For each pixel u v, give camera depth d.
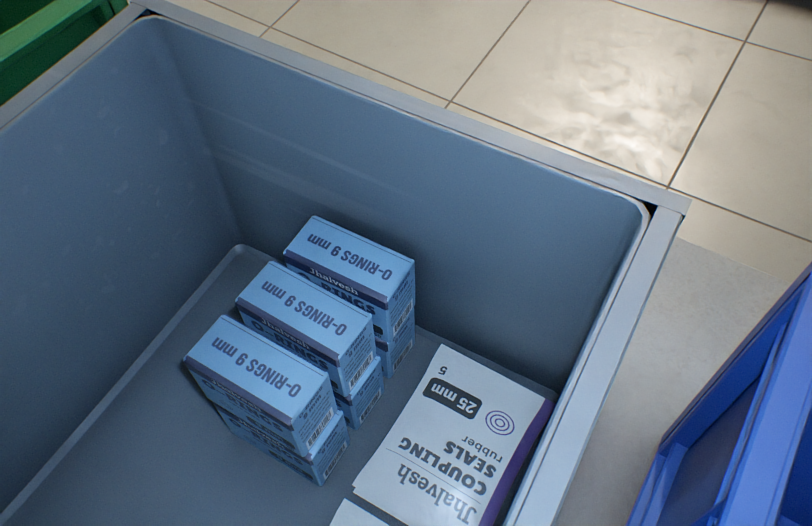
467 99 0.928
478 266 0.392
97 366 0.447
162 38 0.375
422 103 0.329
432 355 0.484
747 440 0.241
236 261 0.530
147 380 0.477
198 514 0.427
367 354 0.408
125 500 0.433
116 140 0.381
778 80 0.936
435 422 0.432
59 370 0.417
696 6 1.024
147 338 0.482
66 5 0.370
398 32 1.005
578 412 0.243
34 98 0.333
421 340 0.490
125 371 0.475
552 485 0.230
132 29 0.361
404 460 0.420
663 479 0.408
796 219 0.810
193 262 0.493
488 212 0.349
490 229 0.359
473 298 0.423
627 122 0.900
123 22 0.363
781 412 0.243
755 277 0.532
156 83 0.391
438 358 0.464
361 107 0.336
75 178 0.367
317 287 0.393
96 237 0.398
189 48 0.371
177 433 0.456
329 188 0.408
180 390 0.472
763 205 0.822
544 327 0.407
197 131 0.433
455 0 1.043
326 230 0.416
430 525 0.406
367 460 0.444
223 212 0.499
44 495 0.436
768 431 0.239
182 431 0.456
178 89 0.404
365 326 0.382
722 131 0.888
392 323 0.416
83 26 0.389
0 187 0.330
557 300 0.379
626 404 0.477
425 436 0.427
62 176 0.359
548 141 0.884
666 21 1.007
